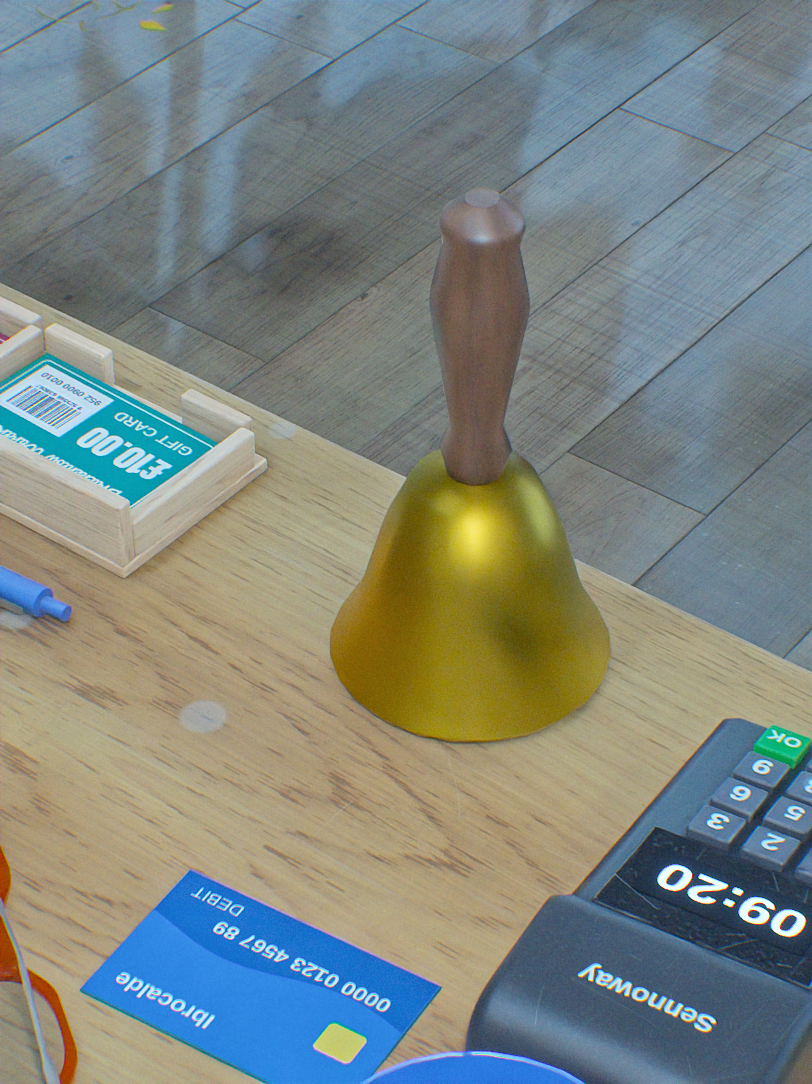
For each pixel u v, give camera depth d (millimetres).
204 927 790
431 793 833
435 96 2991
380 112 2964
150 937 787
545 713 851
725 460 2503
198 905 796
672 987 705
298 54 3058
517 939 788
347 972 777
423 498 832
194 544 923
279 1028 761
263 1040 758
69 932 789
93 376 979
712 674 875
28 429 950
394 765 842
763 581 2373
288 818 825
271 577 910
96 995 770
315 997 770
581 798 832
